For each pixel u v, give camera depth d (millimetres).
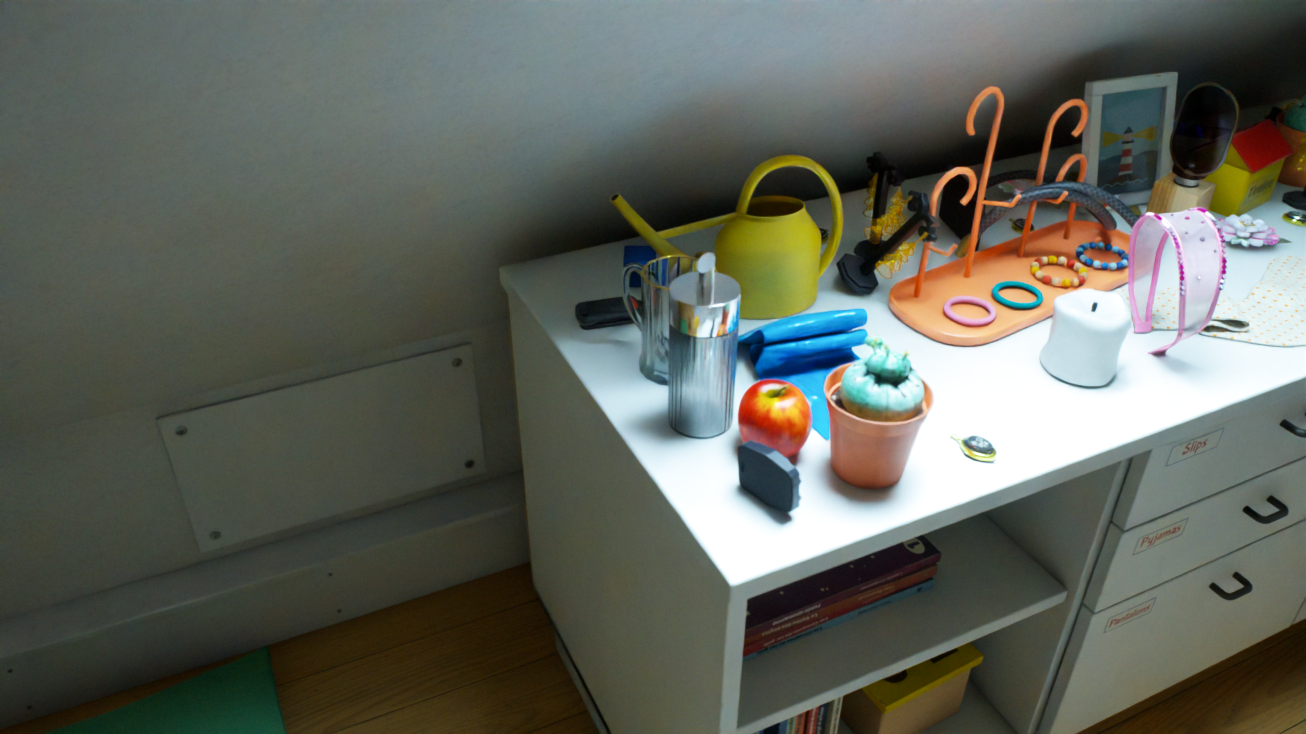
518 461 1607
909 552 1092
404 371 1424
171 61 725
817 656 1038
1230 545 1163
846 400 832
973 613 1084
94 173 814
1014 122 1424
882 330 1074
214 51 731
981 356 1034
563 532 1237
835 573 1067
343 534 1496
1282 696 1411
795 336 979
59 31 660
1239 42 1432
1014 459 900
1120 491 1027
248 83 778
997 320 1085
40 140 753
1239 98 1677
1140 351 1042
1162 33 1306
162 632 1398
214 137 826
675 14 892
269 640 1486
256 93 793
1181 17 1278
